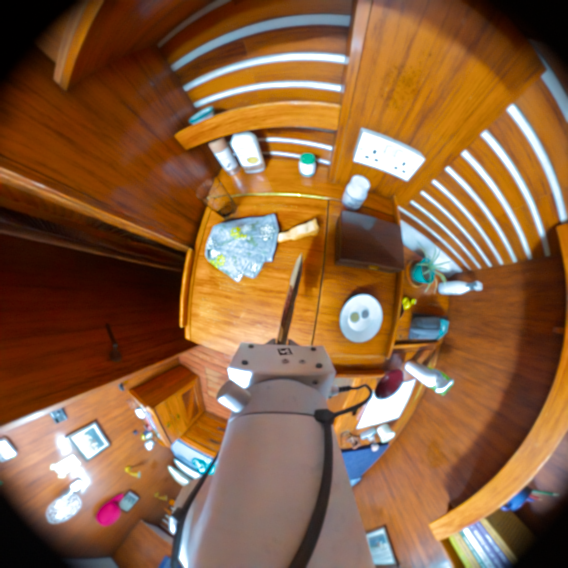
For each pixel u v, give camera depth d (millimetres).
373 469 391
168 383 802
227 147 271
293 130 242
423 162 149
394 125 104
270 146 324
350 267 342
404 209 364
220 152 272
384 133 133
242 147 259
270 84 99
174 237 302
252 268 350
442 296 493
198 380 1104
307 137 258
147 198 172
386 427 440
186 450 521
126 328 260
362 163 244
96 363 92
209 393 1128
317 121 155
